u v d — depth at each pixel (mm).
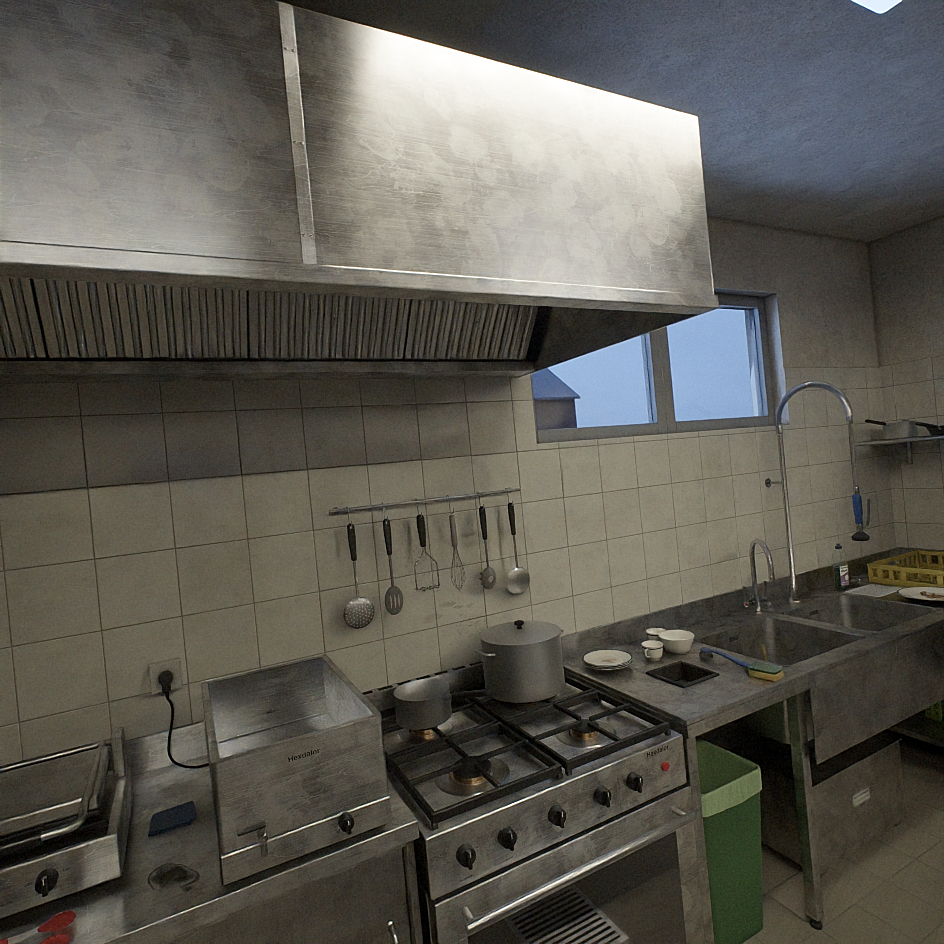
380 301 1802
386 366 1912
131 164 878
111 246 861
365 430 2005
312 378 1904
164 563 1710
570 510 2389
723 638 2510
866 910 2030
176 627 1718
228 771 1127
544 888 1349
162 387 1726
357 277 1024
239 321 1648
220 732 1605
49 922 1059
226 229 936
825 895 2113
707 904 1733
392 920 1317
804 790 1962
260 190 962
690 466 2713
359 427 1996
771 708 2124
